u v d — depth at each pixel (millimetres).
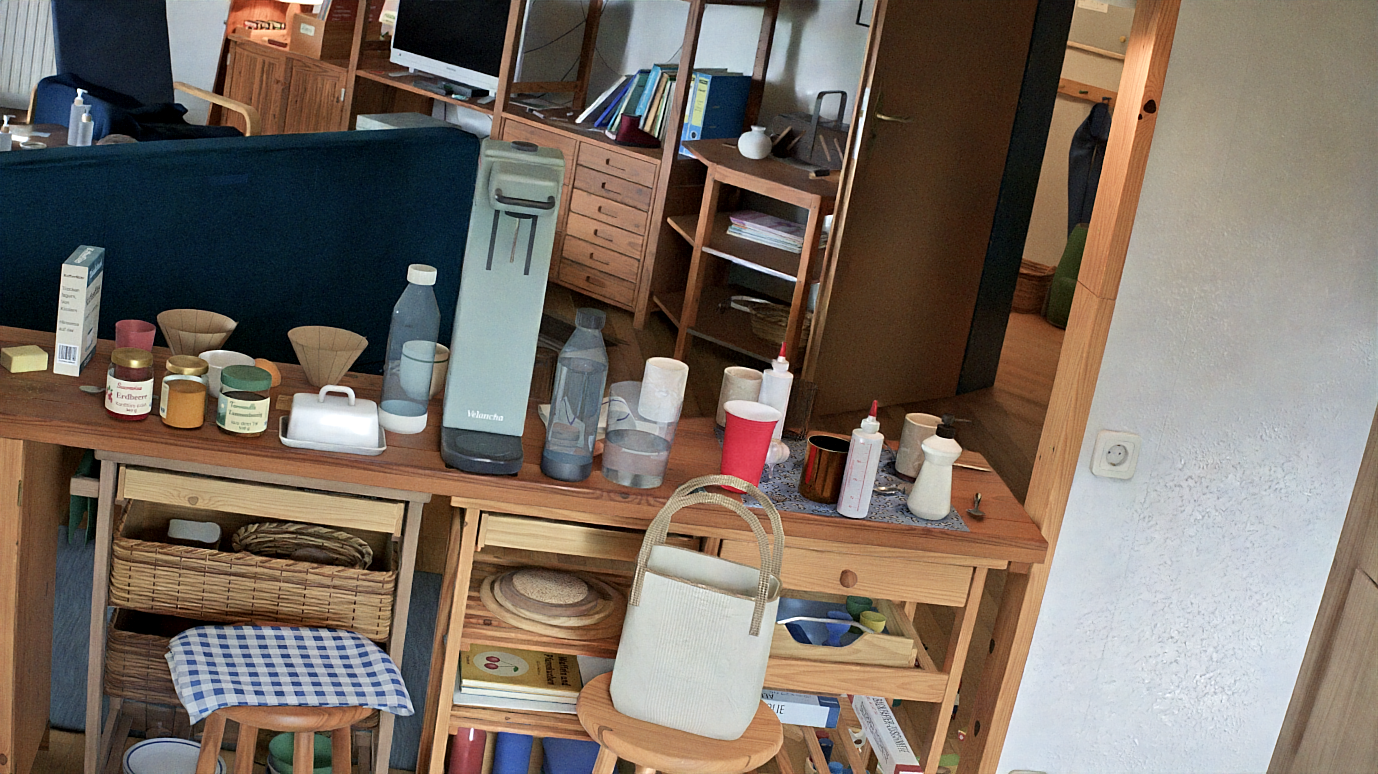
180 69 9001
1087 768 3404
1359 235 3153
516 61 7637
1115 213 3088
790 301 7540
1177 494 3257
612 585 3469
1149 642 3339
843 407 6638
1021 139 6904
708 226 6757
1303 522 3306
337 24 8187
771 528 3109
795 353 6616
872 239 6451
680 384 3402
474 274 3051
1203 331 3171
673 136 7035
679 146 7062
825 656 3331
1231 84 3046
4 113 8937
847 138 6860
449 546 3487
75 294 3086
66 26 7375
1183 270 3134
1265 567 3323
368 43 8033
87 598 4231
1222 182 3095
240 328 5258
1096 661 3338
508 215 2955
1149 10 3032
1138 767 3418
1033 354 7929
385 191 5543
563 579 3349
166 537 3303
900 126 6362
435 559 4841
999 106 6708
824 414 6577
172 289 5016
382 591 3160
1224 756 3436
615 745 2789
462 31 7796
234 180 5037
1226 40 3022
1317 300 3180
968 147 6658
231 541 3452
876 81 6203
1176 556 3294
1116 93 8437
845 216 6316
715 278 7581
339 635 2936
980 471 3487
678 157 7201
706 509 3086
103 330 4869
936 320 6853
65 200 4644
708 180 6710
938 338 6896
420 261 5754
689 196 7236
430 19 7898
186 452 2958
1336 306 3187
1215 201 3104
